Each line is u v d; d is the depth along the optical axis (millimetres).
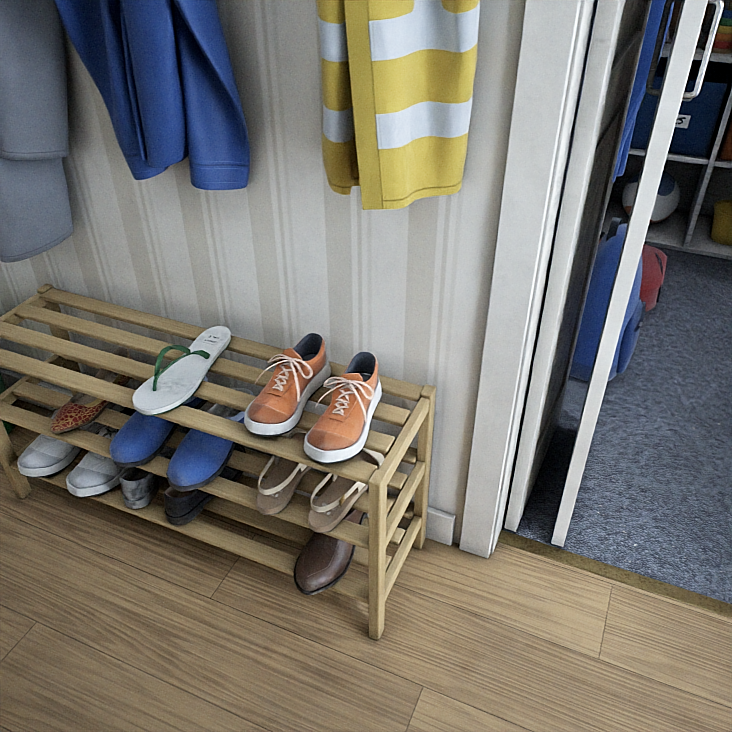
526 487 1580
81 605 1492
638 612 1474
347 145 1056
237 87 1175
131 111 1176
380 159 1019
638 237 1121
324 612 1477
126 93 1157
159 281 1525
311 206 1251
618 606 1486
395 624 1454
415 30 943
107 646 1417
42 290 1629
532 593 1512
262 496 1324
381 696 1333
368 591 1378
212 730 1283
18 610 1483
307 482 1380
